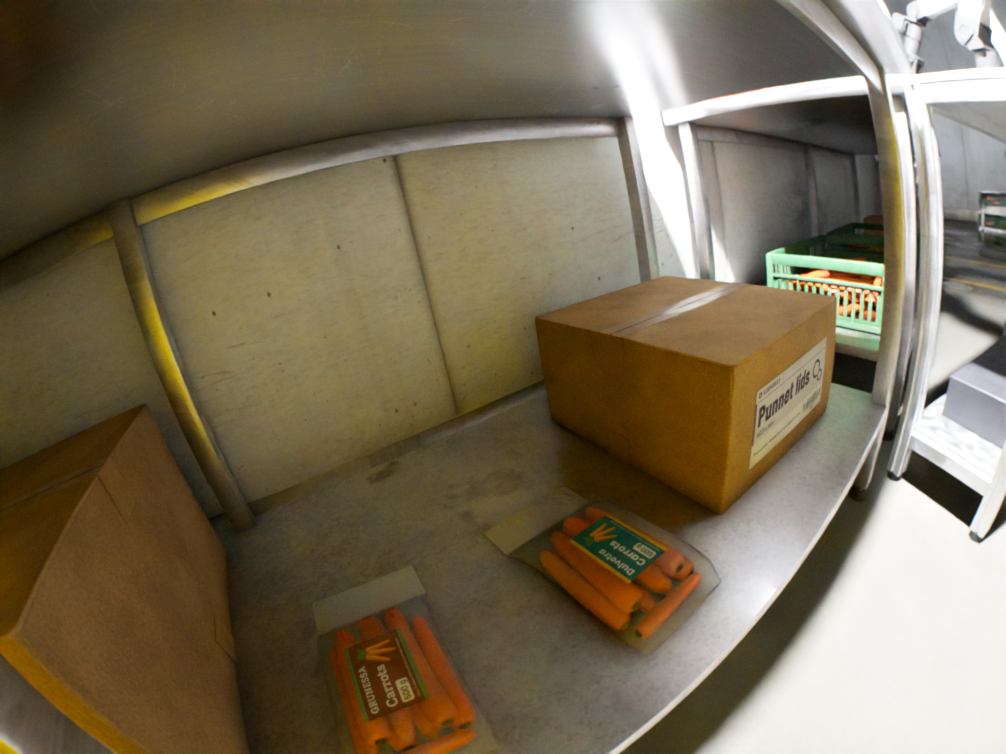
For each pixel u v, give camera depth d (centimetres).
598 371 65.0
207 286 66.0
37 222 36.3
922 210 44.4
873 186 255.1
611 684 32.4
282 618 48.0
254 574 57.1
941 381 84.6
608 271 108.0
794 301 55.9
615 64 48.5
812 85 60.8
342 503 72.5
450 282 88.1
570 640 38.7
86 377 57.5
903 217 42.5
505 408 101.7
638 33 36.8
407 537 60.8
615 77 55.1
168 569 37.0
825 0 20.7
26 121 16.8
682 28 34.6
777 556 39.3
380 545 60.0
